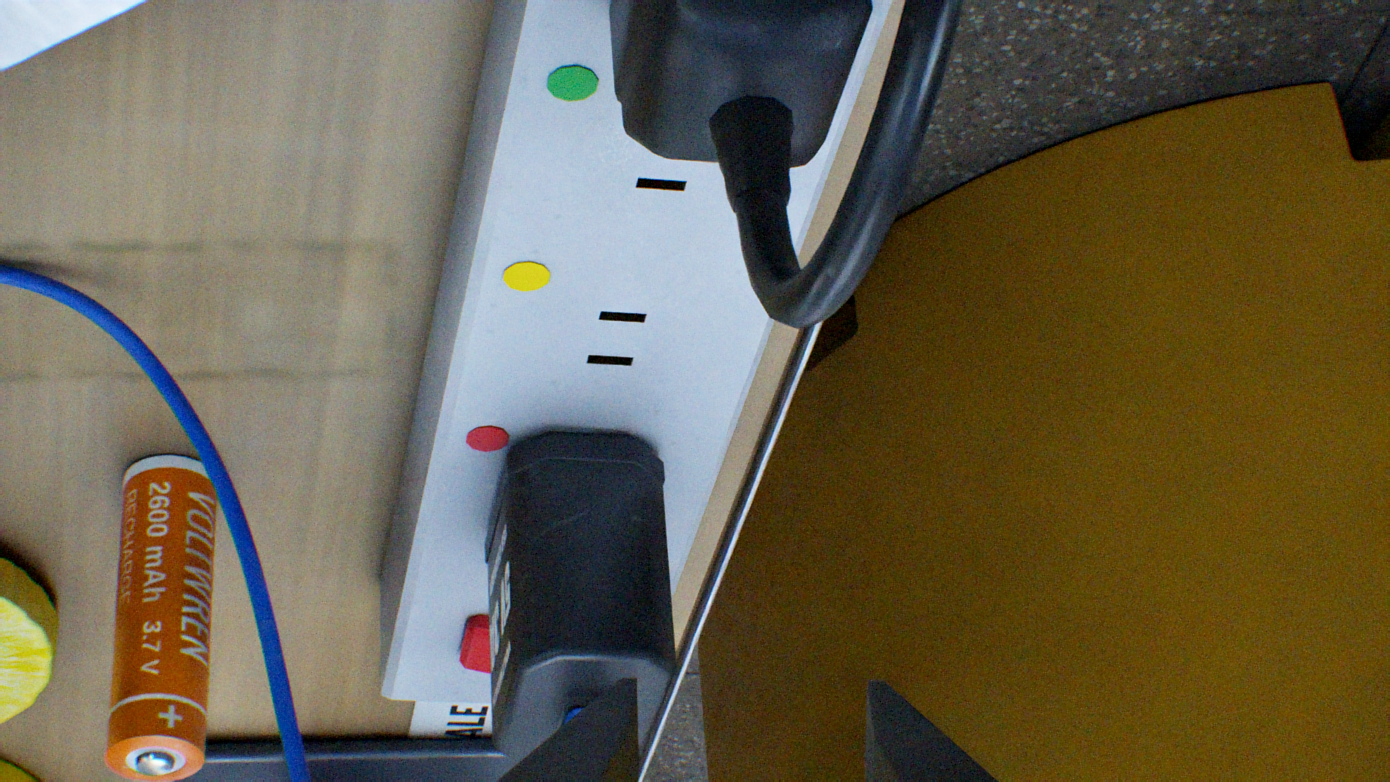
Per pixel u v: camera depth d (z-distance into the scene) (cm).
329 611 58.2
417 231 47.8
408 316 49.8
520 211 42.8
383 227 47.6
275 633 45.7
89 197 46.4
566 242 43.5
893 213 31.9
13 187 46.0
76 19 40.2
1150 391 172.9
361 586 57.5
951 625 173.2
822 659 182.5
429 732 62.9
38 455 52.6
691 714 252.0
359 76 44.3
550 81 40.2
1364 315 171.9
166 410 51.7
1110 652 164.6
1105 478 171.1
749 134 35.4
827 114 36.7
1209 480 167.8
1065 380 176.5
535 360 46.1
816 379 193.4
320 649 59.5
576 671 45.4
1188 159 181.9
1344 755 154.9
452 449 48.1
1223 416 169.9
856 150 46.8
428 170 46.4
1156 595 165.0
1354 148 190.0
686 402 47.4
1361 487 164.6
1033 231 184.1
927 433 181.8
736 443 54.0
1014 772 164.7
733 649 196.5
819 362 193.8
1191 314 174.9
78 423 51.9
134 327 49.5
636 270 44.2
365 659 60.0
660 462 48.3
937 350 184.4
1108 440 172.4
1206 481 167.8
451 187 46.8
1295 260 175.2
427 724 62.6
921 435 182.1
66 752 62.6
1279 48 180.8
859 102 45.7
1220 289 175.3
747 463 54.6
